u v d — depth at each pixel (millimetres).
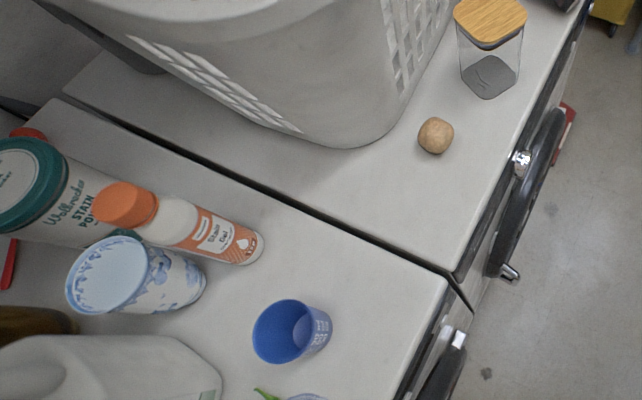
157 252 357
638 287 1360
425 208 449
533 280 1382
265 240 440
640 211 1470
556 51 536
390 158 477
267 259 431
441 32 533
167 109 518
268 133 497
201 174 477
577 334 1306
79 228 373
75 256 440
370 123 433
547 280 1380
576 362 1272
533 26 554
